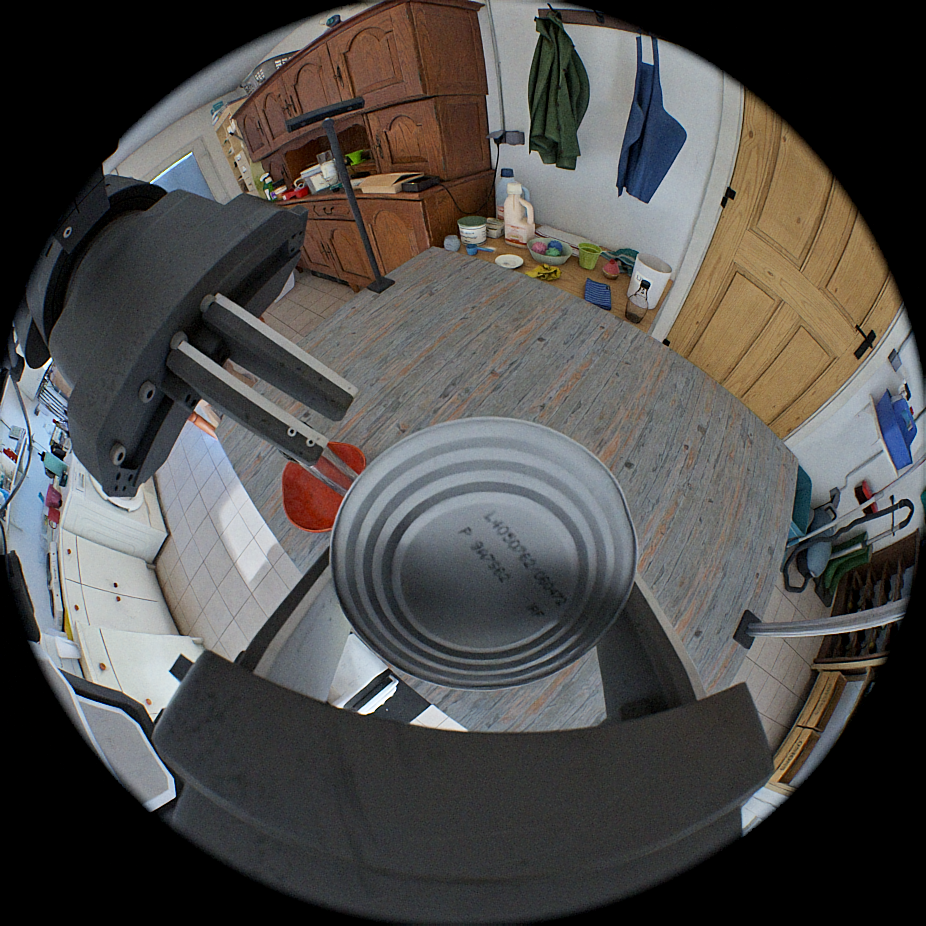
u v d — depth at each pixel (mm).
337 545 67
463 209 1054
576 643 68
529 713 336
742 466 445
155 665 578
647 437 495
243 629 1067
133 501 1064
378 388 594
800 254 340
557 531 64
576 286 883
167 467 1527
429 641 70
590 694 336
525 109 590
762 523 392
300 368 80
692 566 392
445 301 689
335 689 402
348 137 1049
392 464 63
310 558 465
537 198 1001
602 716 316
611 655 65
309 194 1198
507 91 526
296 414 593
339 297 1955
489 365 589
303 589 62
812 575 702
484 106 632
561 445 62
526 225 907
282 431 77
